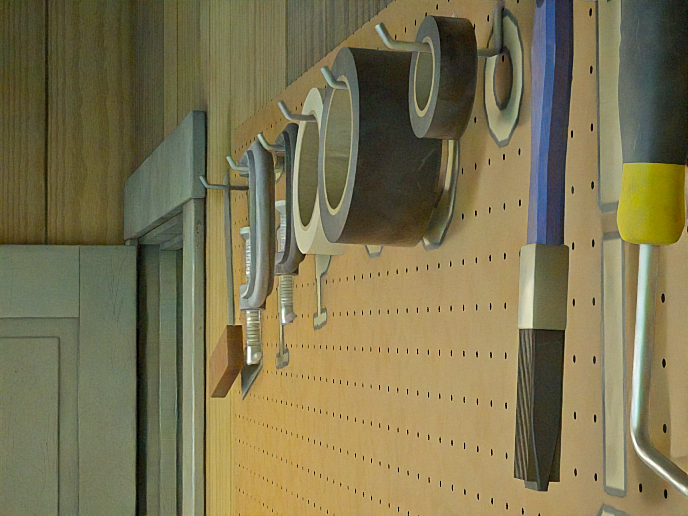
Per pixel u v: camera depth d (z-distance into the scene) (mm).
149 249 3159
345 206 948
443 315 966
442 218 967
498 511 861
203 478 2189
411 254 1040
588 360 734
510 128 843
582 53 743
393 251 1086
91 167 3245
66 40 3246
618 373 697
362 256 1175
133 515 3088
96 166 3247
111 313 3095
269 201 1439
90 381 3080
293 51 1585
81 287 3084
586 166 737
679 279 638
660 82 572
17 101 3221
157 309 3157
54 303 3071
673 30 571
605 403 712
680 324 637
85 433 3074
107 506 3078
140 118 3156
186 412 2249
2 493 3038
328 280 1292
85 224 3238
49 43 3239
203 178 1655
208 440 2171
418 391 1021
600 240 720
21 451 3050
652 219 575
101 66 3258
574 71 753
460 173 933
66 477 3074
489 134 880
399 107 932
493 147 873
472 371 908
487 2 885
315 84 1347
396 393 1076
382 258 1116
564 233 765
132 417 3096
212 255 2140
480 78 896
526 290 694
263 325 1593
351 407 1208
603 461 714
